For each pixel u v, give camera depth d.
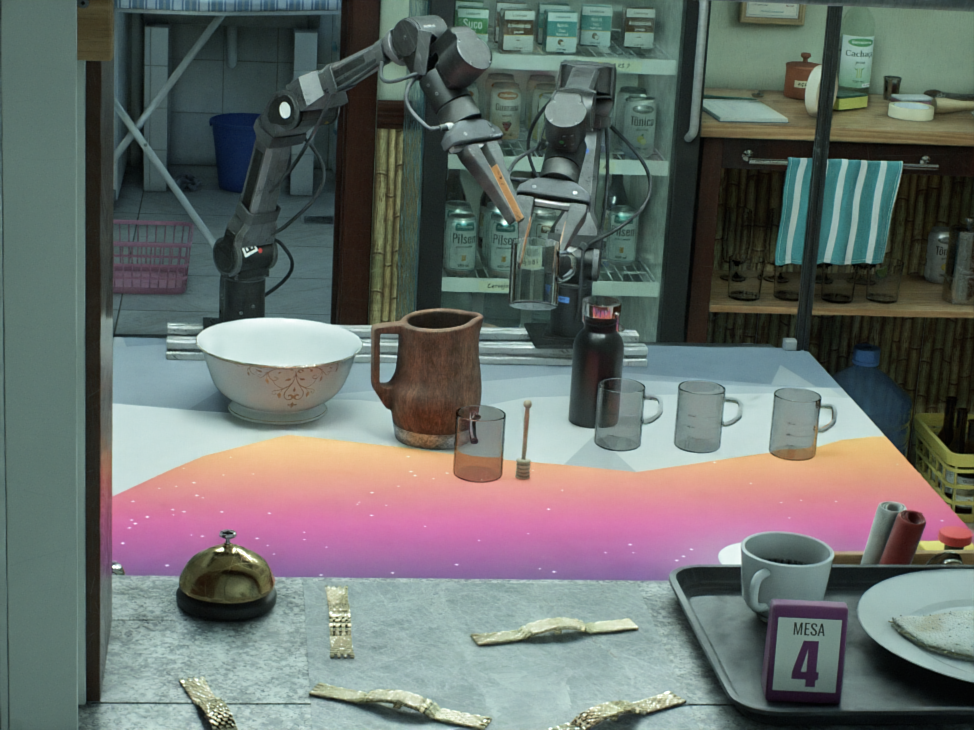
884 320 5.211
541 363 3.447
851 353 5.228
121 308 6.296
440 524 2.767
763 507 2.890
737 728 1.676
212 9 6.185
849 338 5.215
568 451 3.062
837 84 4.732
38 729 1.568
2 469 1.506
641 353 3.463
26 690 1.558
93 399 1.586
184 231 7.210
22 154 1.443
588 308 3.125
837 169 4.584
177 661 1.735
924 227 5.151
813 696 1.716
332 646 1.769
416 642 1.792
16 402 1.493
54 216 1.457
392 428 3.115
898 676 1.777
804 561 1.893
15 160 1.443
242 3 6.211
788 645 1.707
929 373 5.265
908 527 2.050
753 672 1.770
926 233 5.156
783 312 4.728
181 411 3.136
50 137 1.441
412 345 3.002
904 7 1.412
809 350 5.214
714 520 2.834
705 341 4.726
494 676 1.738
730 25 4.960
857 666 1.792
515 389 3.322
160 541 2.661
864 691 1.747
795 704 1.717
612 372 3.142
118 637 1.772
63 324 1.480
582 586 1.925
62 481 1.514
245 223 3.323
